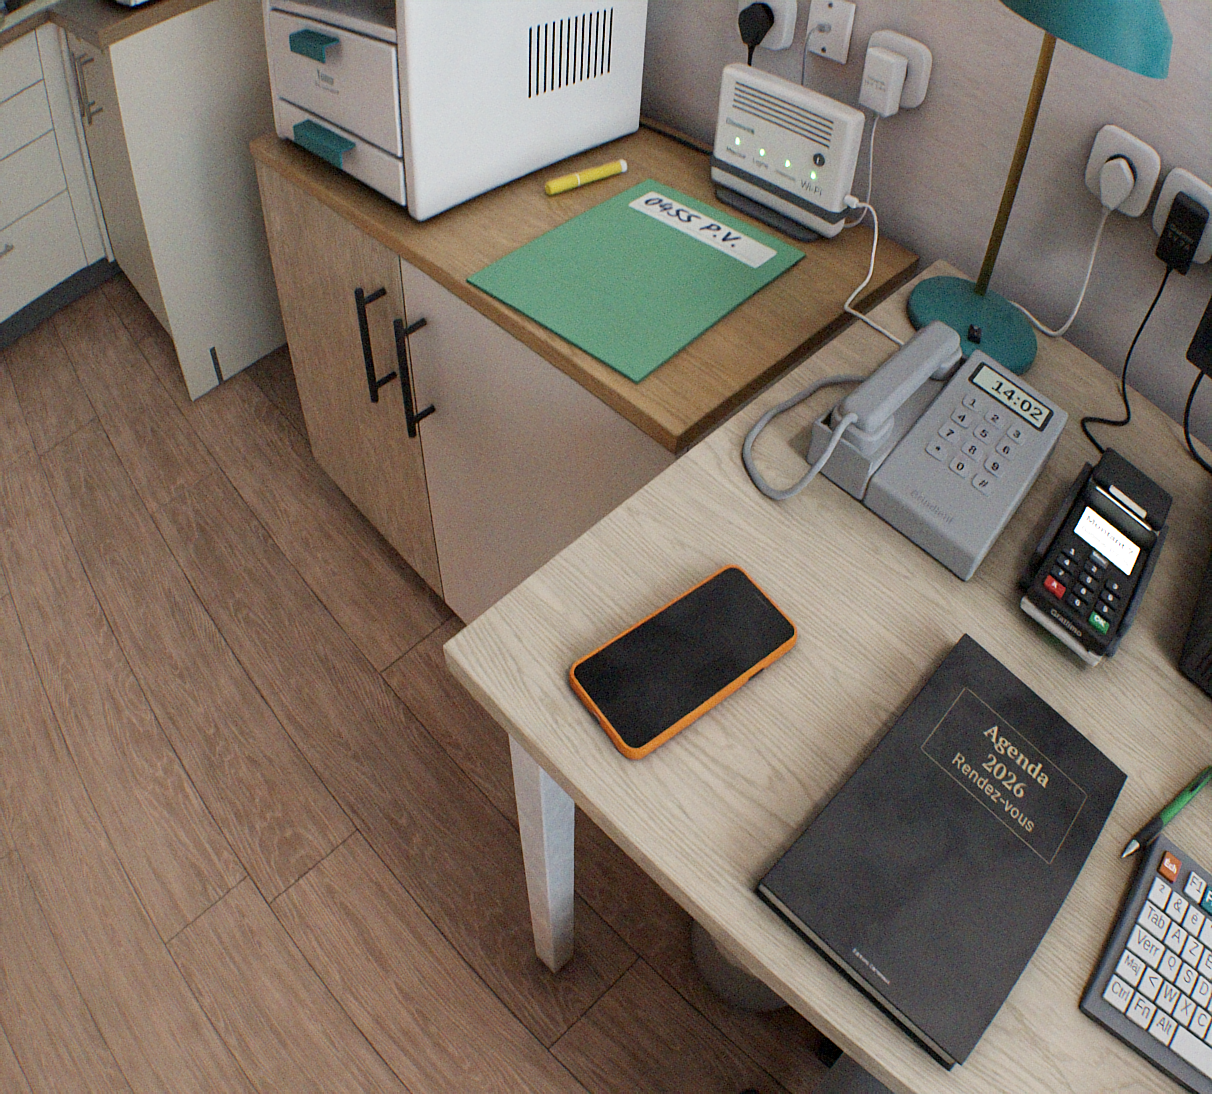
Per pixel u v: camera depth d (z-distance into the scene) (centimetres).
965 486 64.4
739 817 50.5
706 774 52.2
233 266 170.7
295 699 135.8
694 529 64.7
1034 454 66.0
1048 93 75.0
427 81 82.2
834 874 46.2
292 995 104.7
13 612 139.6
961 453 66.3
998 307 85.0
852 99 94.5
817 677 57.1
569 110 100.9
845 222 101.7
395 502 136.2
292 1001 104.2
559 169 105.1
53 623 139.3
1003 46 75.8
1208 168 64.8
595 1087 101.3
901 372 67.8
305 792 125.5
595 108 104.1
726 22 100.8
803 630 59.5
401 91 82.7
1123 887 47.2
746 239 95.6
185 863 114.8
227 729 130.7
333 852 119.8
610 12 95.3
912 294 85.8
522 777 69.3
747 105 92.9
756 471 68.2
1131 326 81.9
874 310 85.6
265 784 125.5
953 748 51.7
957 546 61.9
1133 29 38.8
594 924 116.8
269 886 114.9
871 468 65.4
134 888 110.8
